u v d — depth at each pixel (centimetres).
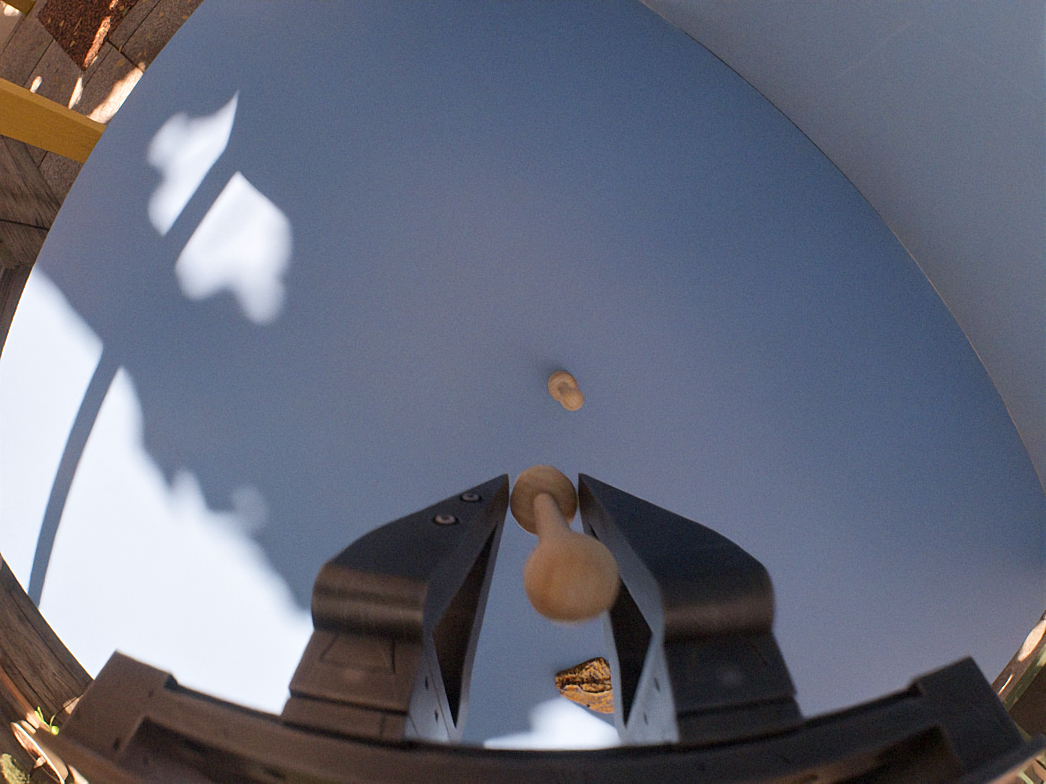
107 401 37.1
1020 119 14.5
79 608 39.7
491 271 34.7
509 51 33.3
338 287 35.3
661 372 34.7
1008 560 34.2
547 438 35.4
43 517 39.0
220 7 33.8
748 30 27.3
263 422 36.3
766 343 34.1
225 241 35.4
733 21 27.6
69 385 37.3
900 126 23.6
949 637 35.2
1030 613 34.4
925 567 34.8
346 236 35.0
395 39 33.6
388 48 33.7
